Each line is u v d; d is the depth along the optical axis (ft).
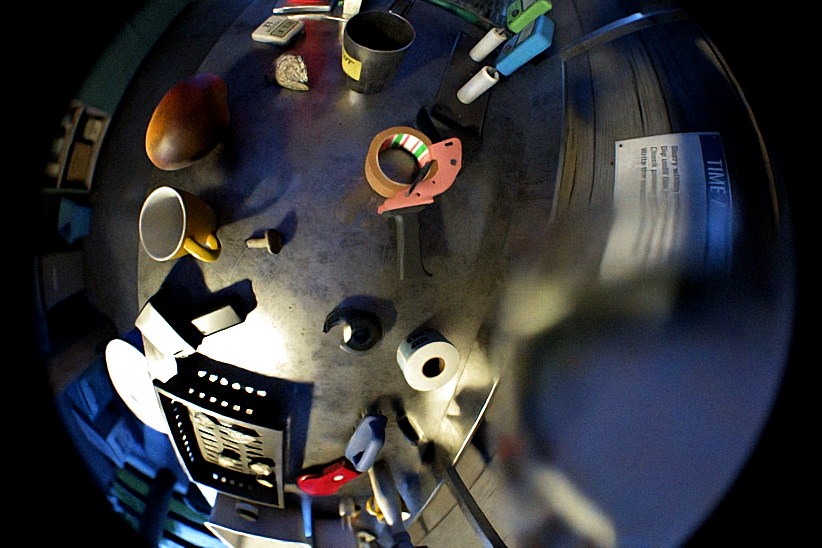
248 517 0.779
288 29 0.653
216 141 0.655
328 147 0.971
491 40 0.845
